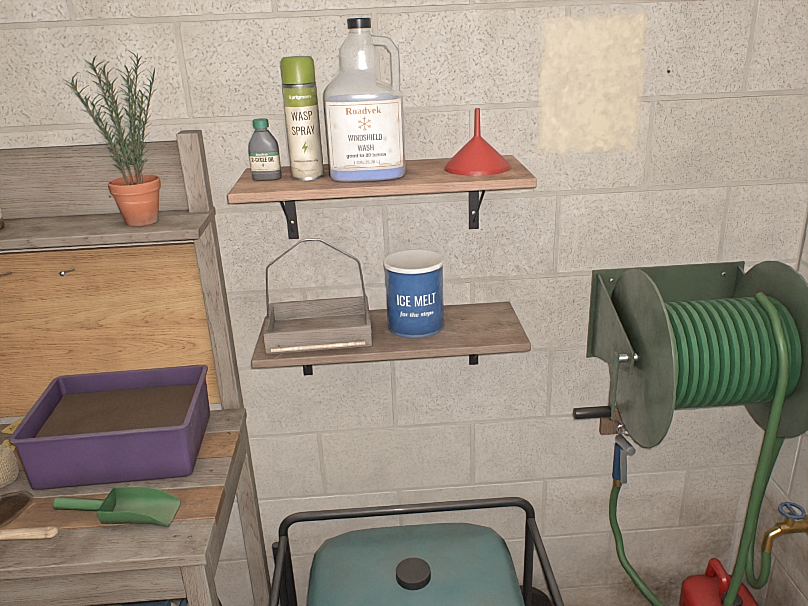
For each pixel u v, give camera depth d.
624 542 2.052
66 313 1.629
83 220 1.503
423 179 1.389
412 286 1.502
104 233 1.408
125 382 1.654
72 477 1.449
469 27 1.469
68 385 1.643
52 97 1.471
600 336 1.704
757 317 1.457
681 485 1.982
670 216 1.662
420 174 1.430
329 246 1.639
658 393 1.423
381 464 1.891
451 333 1.565
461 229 1.642
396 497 1.937
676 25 1.493
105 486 1.460
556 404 1.850
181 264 1.600
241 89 1.487
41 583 1.307
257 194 1.341
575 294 1.727
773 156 1.620
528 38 1.485
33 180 1.505
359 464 1.886
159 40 1.441
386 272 1.535
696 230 1.681
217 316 1.629
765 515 1.954
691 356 1.427
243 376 1.758
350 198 1.596
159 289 1.621
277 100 1.501
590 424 1.881
